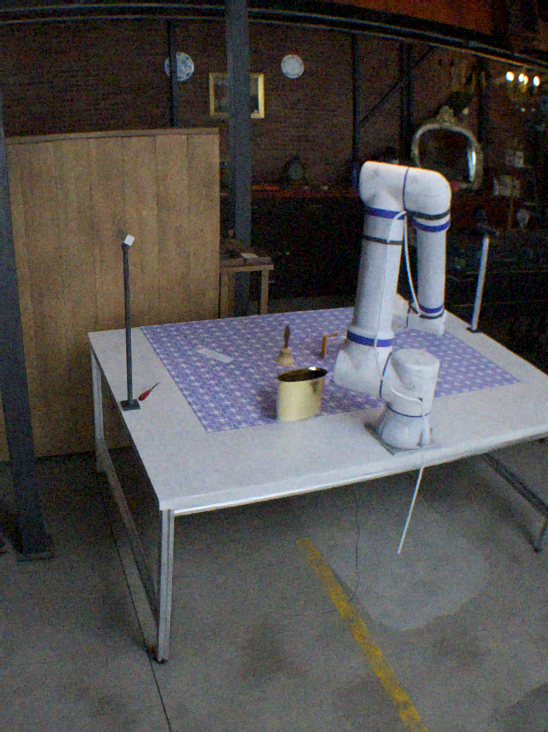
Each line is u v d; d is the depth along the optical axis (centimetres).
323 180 567.0
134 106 515.6
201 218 294.7
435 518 269.9
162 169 281.8
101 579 256.7
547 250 360.4
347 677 198.0
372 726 176.9
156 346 275.9
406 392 185.2
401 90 531.3
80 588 252.6
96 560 267.5
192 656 216.3
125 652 220.5
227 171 552.2
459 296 322.8
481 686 180.7
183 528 283.0
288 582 245.9
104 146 273.6
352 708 185.4
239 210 359.7
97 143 272.6
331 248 535.0
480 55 507.3
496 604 214.7
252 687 200.5
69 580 257.1
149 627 231.0
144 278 304.1
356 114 535.0
